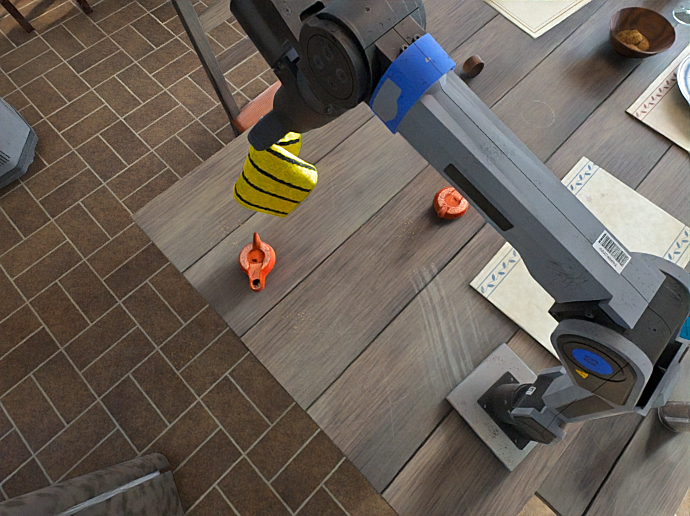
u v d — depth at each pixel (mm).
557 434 422
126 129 1729
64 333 1401
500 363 627
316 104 298
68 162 1663
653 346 228
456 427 605
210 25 951
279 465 1257
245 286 684
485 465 587
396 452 591
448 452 592
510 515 564
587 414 361
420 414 611
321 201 747
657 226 730
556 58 888
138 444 1274
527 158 231
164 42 1921
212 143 1707
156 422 1298
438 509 565
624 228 728
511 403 527
